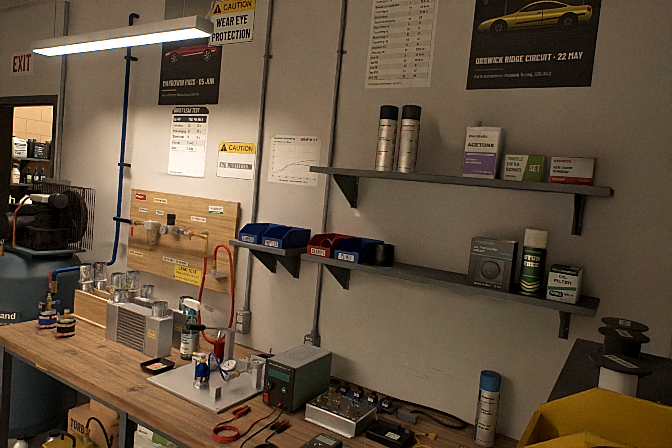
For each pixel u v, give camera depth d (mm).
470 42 1714
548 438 460
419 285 1822
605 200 1493
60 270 2519
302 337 2116
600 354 605
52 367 1901
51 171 3206
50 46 2374
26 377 2526
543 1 1583
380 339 1911
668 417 409
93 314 2398
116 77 2825
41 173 6866
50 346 2065
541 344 1594
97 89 2928
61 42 2319
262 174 2233
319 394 1804
